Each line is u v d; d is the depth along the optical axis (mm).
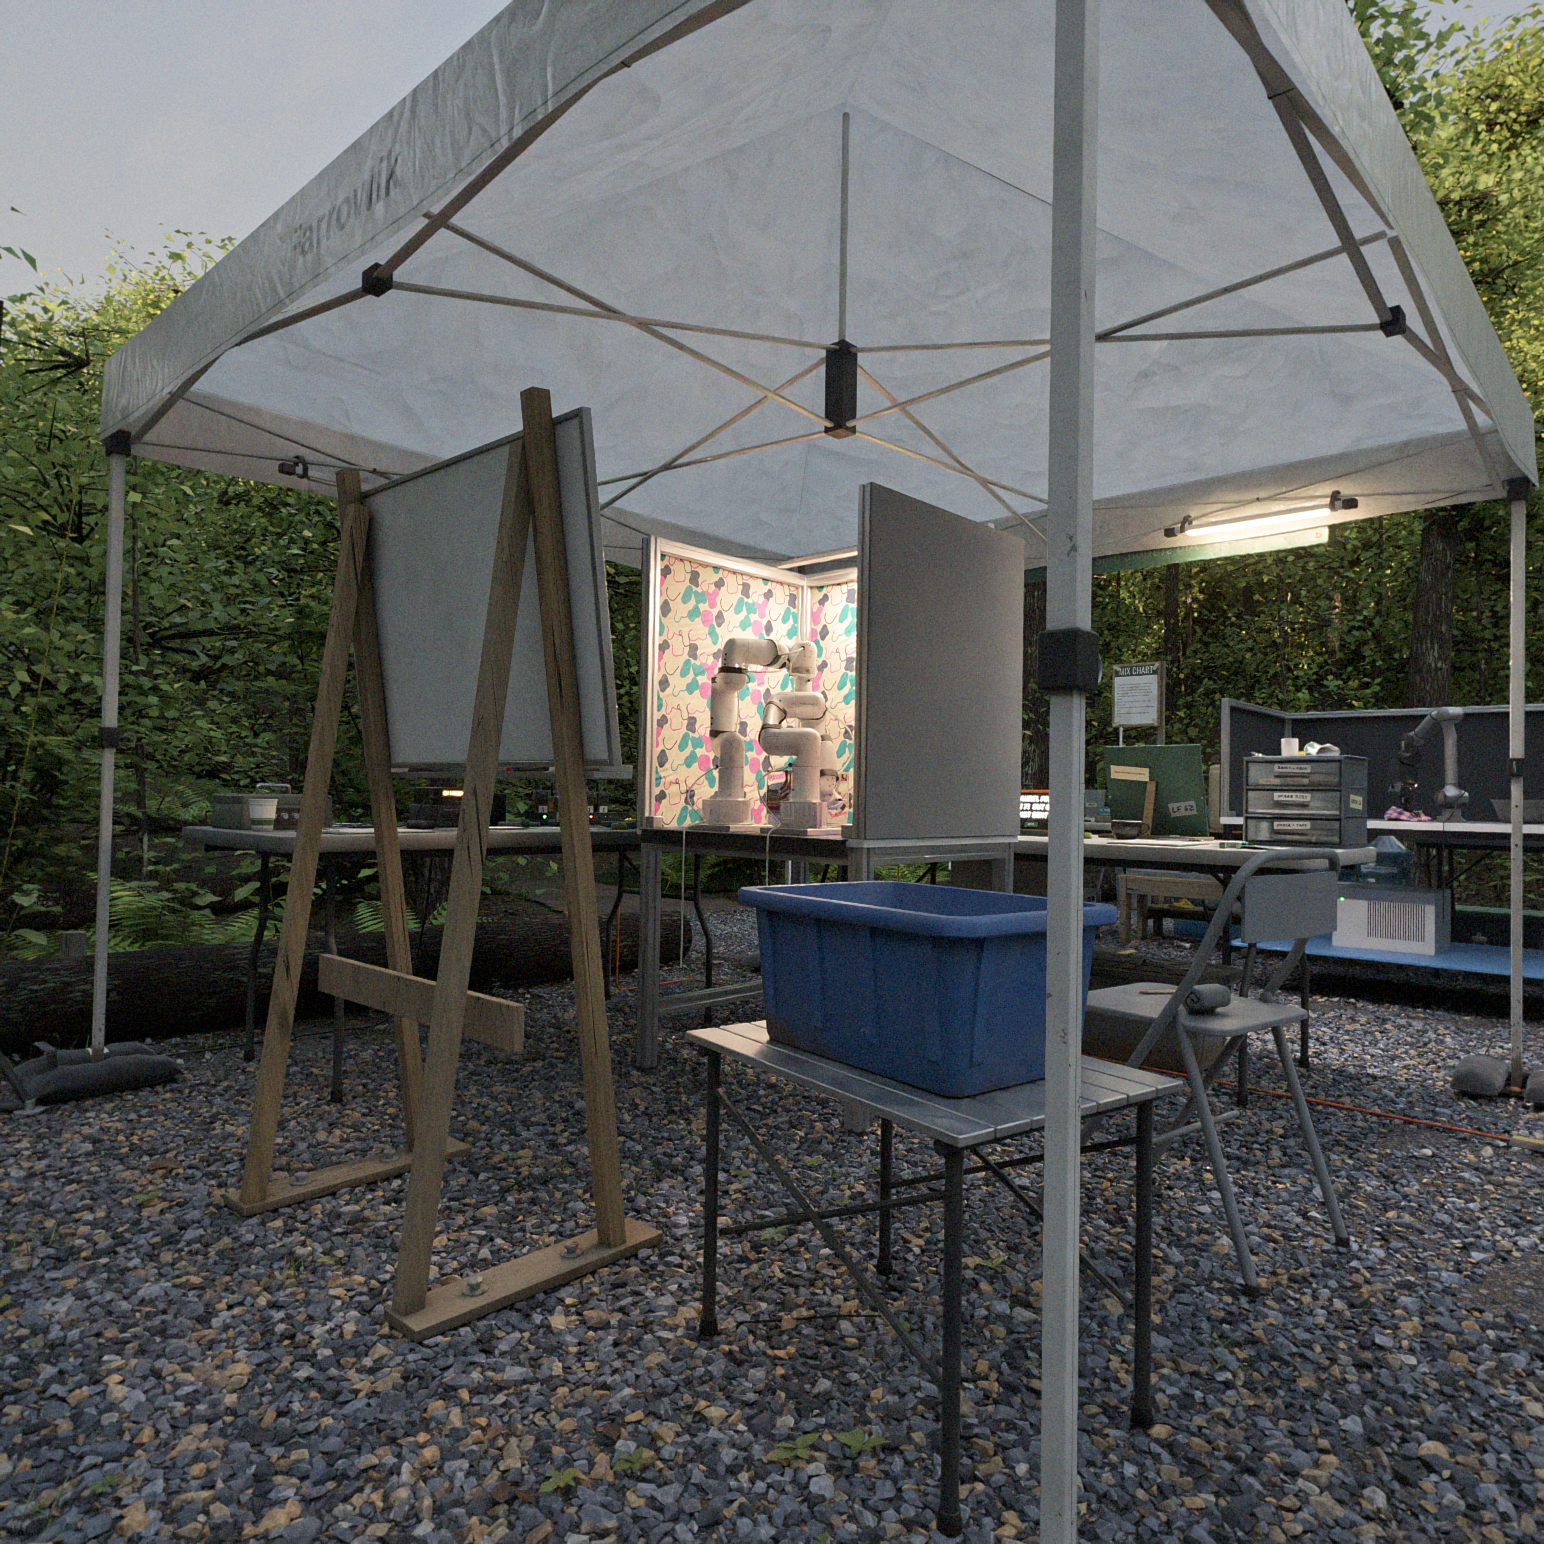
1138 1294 1451
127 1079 2908
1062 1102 963
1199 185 2374
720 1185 2305
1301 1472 1366
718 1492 1299
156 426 3139
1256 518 3652
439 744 2219
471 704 2117
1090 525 985
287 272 2144
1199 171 2300
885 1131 1888
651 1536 1211
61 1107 2771
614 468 4154
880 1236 1887
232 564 9958
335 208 2003
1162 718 6852
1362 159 1641
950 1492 1222
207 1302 1746
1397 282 2530
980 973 1326
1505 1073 3217
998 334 3588
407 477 2178
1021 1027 1395
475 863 1760
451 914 1749
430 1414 1449
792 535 5089
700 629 3476
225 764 11062
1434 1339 1692
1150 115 2126
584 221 3150
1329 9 1520
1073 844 966
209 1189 2237
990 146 2749
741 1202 2188
